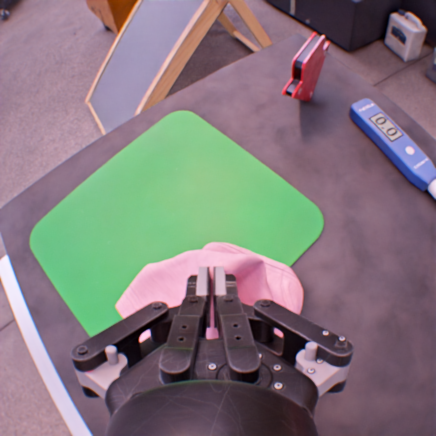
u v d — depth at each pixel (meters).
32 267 0.384
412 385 0.293
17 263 0.388
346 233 0.368
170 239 0.381
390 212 0.373
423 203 0.373
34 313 0.360
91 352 0.149
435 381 0.290
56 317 0.356
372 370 0.305
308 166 0.406
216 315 0.203
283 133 0.430
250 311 0.189
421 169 0.369
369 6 1.537
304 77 0.387
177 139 0.438
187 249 0.374
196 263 0.297
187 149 0.429
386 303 0.331
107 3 1.561
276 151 0.419
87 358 0.145
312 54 0.376
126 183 0.417
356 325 0.326
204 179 0.409
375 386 0.298
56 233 0.398
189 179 0.411
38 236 0.399
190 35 1.239
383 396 0.293
